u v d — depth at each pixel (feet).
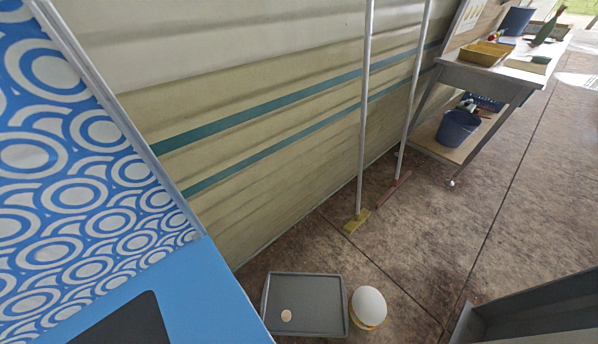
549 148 7.100
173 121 1.726
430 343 3.284
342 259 4.201
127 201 1.362
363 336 3.326
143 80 1.433
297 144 3.156
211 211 2.650
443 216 5.005
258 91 2.129
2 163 0.898
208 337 1.464
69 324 1.497
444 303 3.687
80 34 1.136
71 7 1.072
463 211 5.126
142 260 1.715
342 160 4.634
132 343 1.422
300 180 3.809
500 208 5.227
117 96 1.406
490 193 5.570
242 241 3.553
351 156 4.939
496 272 4.094
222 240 3.137
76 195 1.148
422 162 6.408
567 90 10.788
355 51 2.860
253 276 3.928
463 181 5.866
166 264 1.812
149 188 1.417
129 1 1.198
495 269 4.136
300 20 2.044
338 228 4.701
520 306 2.885
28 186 0.994
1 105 0.814
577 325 2.199
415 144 5.972
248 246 3.801
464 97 7.760
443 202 5.311
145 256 1.714
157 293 1.651
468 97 7.672
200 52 1.584
